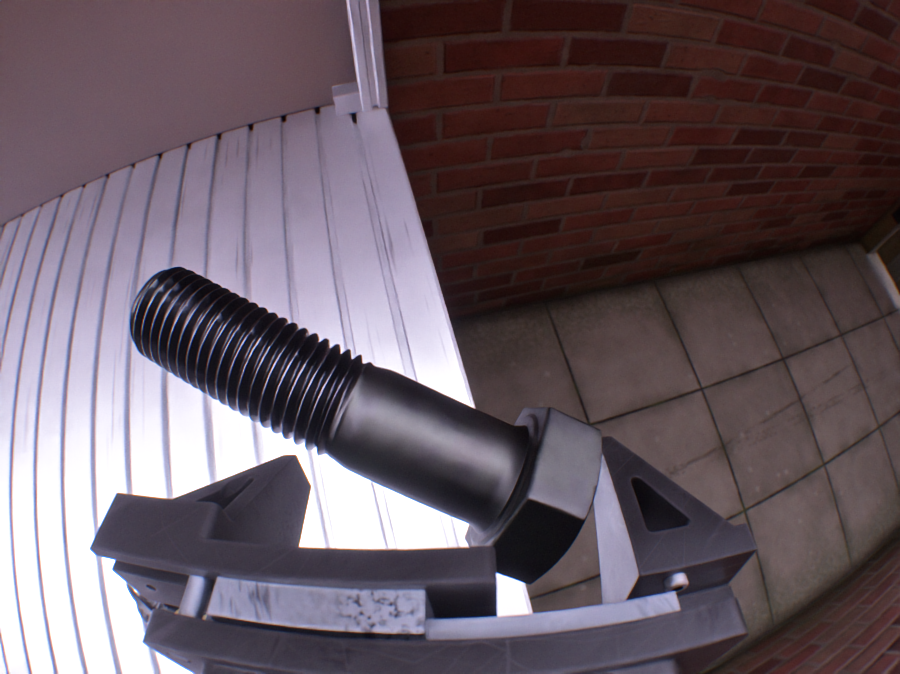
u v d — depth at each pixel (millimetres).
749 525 1203
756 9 588
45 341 467
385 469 115
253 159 588
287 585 71
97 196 573
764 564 1142
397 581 68
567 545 105
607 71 725
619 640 56
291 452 417
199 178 576
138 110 522
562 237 1215
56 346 460
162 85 504
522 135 846
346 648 59
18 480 381
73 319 482
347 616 66
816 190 1242
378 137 602
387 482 117
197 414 430
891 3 501
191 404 434
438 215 1017
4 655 283
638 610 66
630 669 54
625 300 1551
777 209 1315
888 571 897
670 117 858
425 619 66
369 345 465
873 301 1592
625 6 594
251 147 617
